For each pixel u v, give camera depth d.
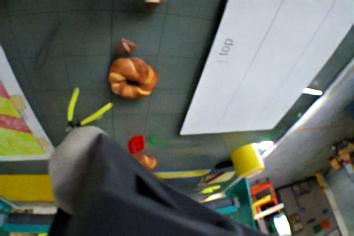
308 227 6.060
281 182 6.318
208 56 0.432
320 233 5.952
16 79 0.368
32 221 0.982
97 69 0.421
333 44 0.442
